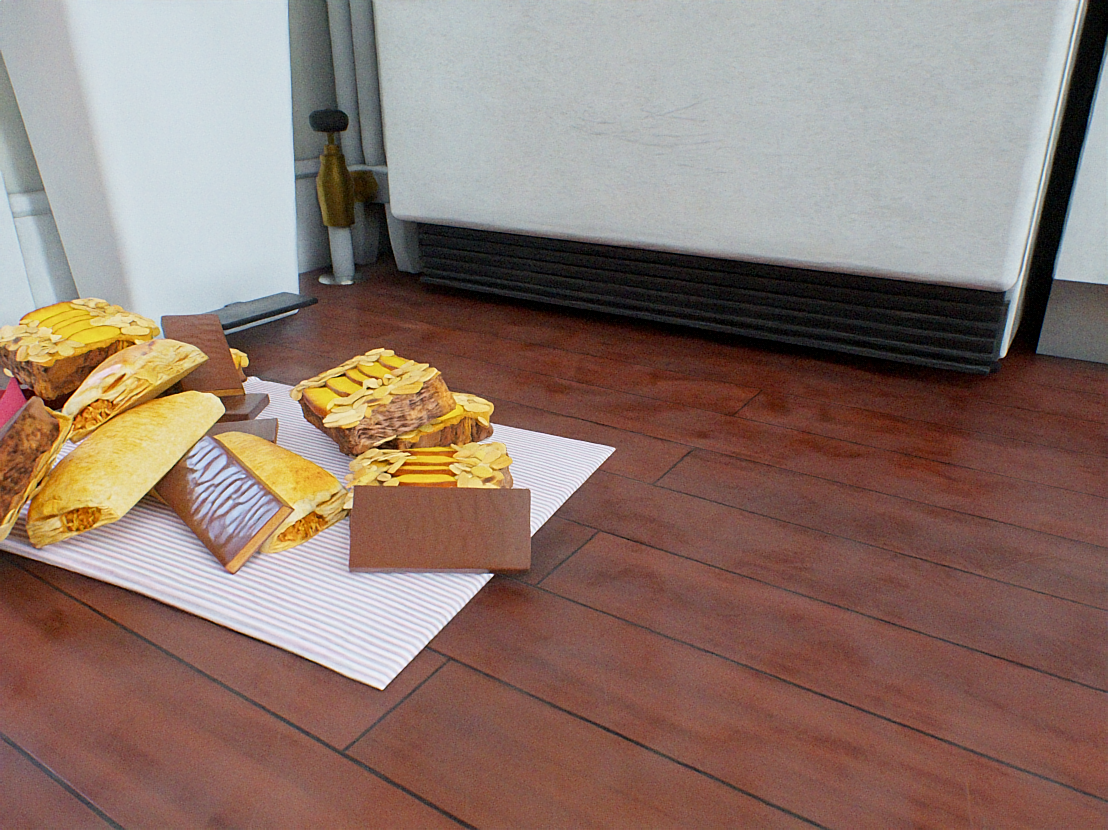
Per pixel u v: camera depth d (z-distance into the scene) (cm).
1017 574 54.1
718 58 82.1
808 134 79.8
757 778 38.7
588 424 77.0
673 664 46.1
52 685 44.7
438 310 113.1
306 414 67.1
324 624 48.2
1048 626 49.1
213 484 56.5
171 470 58.9
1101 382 86.6
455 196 105.5
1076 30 72.6
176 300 95.7
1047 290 121.9
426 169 106.6
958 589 52.6
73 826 36.4
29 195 98.1
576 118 92.7
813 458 70.2
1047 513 61.4
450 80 100.1
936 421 77.3
